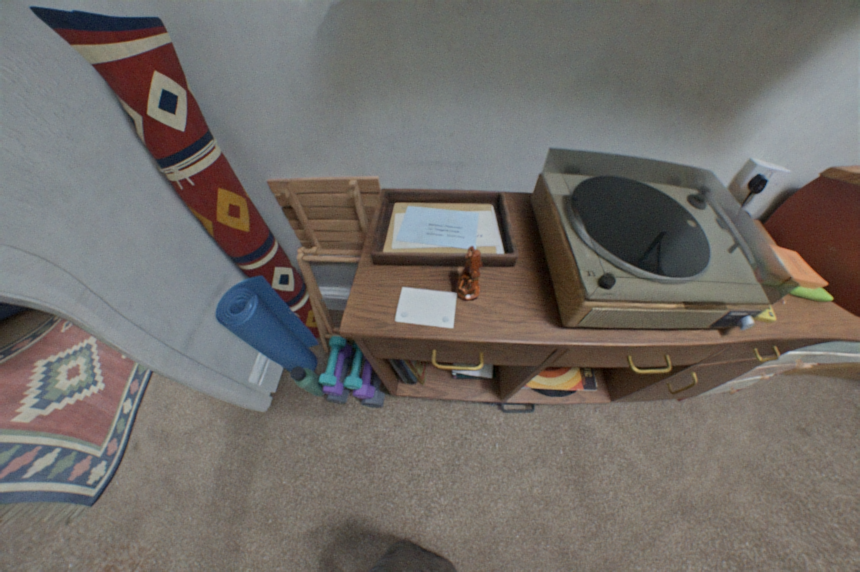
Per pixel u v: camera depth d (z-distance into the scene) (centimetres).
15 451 80.6
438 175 67.3
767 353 47.6
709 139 48.9
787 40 31.5
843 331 37.1
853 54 33.0
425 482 85.2
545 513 76.9
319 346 117.5
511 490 82.4
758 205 59.0
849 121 39.4
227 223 62.6
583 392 86.3
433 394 88.4
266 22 39.8
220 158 55.3
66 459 77.7
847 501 66.3
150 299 53.9
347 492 83.2
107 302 41.8
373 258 50.2
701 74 38.2
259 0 36.1
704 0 29.2
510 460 88.4
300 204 76.6
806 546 60.4
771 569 57.6
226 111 54.7
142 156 47.6
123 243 45.8
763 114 39.9
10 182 26.7
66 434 83.3
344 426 97.1
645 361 49.6
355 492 83.3
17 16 27.9
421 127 57.4
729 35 31.7
